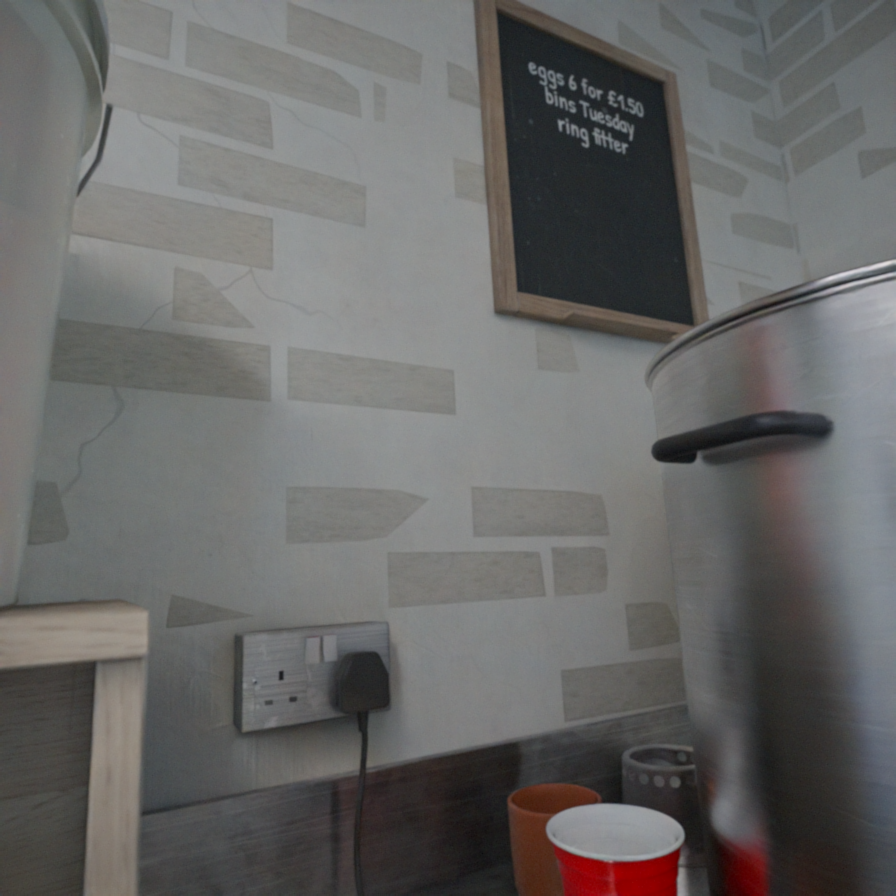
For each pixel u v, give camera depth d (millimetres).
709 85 1185
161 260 651
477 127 891
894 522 338
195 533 616
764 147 1234
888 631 334
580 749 755
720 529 418
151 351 629
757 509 392
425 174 832
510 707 741
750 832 391
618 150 1007
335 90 791
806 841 356
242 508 642
